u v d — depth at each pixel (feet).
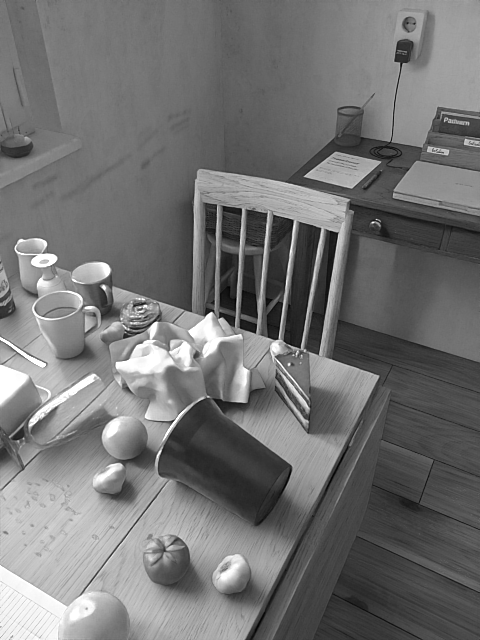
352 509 3.316
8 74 4.259
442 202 4.874
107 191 5.425
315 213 4.276
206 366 3.057
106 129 5.173
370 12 5.522
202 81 6.289
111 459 2.862
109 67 4.988
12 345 3.493
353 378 3.294
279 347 3.308
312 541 2.591
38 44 4.362
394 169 5.527
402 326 7.288
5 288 3.687
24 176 4.262
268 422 3.040
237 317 5.025
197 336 3.505
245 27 6.179
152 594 2.334
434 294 6.823
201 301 5.127
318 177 5.400
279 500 2.668
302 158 6.685
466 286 6.572
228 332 3.555
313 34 5.880
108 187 5.422
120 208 5.669
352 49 5.777
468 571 4.981
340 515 2.951
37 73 4.520
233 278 7.791
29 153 4.374
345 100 6.083
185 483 2.564
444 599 4.796
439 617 4.685
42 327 3.278
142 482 2.753
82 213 5.211
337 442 2.931
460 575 4.954
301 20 5.863
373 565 5.025
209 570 2.409
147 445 2.928
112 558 2.456
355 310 7.504
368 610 4.728
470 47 5.285
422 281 6.805
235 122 6.853
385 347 7.269
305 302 6.212
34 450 2.912
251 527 2.562
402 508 5.461
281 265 7.688
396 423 6.283
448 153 5.477
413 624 4.643
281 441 2.939
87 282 3.799
